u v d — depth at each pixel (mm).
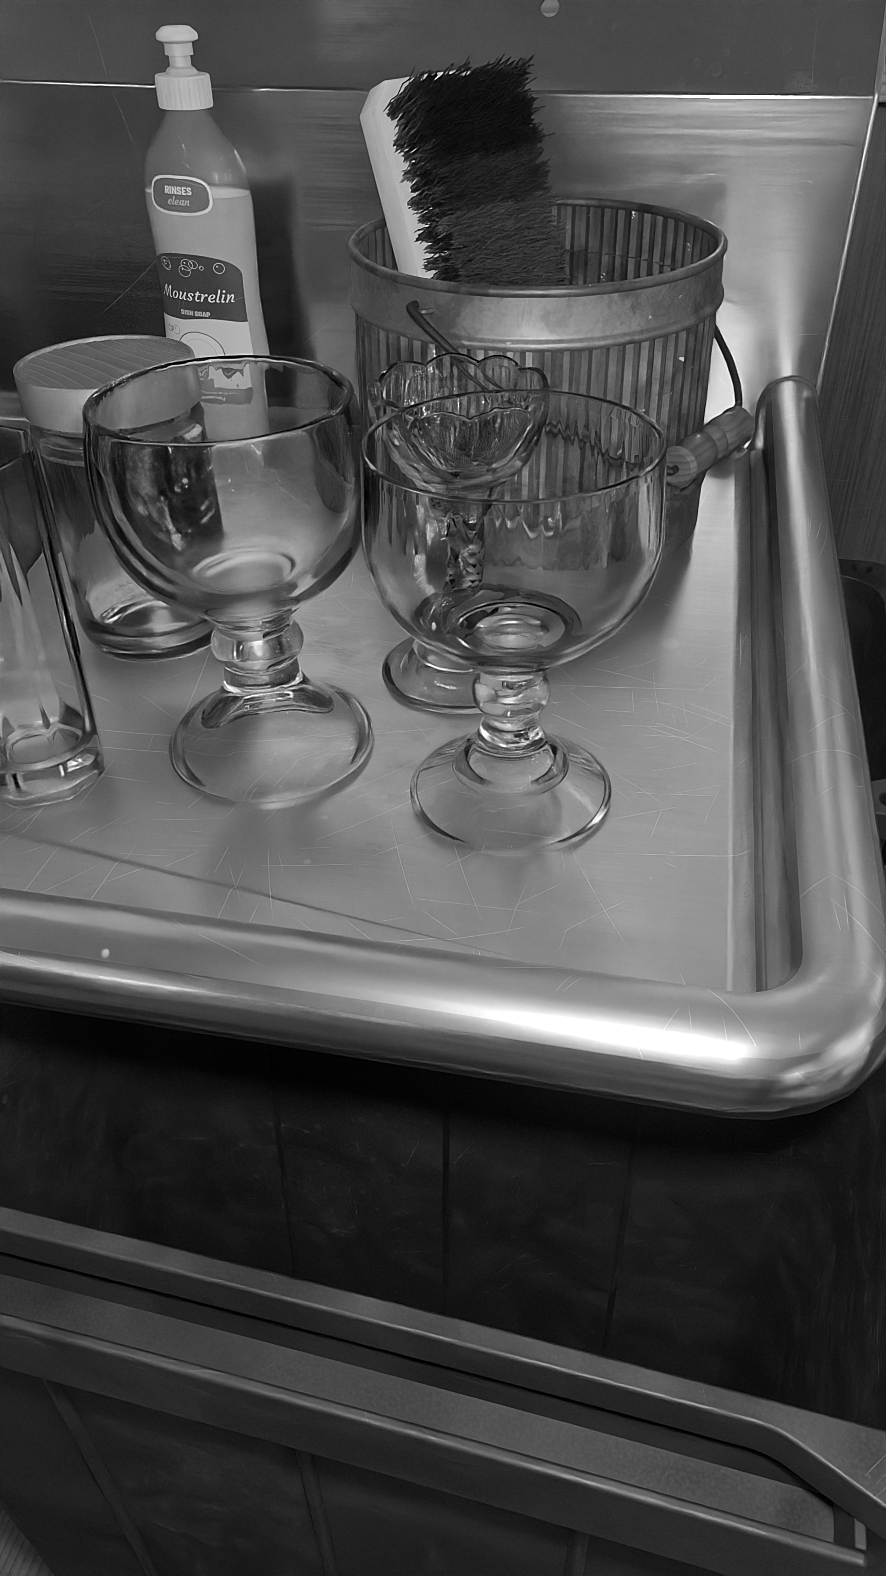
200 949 362
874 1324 545
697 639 619
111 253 833
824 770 433
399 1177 781
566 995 344
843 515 1051
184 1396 404
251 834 496
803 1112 340
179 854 487
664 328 603
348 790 520
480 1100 713
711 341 658
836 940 362
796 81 693
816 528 602
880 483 1027
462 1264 821
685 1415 370
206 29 754
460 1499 484
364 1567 575
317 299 823
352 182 771
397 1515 516
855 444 1011
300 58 744
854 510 1047
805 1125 651
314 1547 575
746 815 494
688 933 441
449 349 592
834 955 357
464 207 652
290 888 468
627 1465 399
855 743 452
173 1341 435
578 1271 789
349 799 514
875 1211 579
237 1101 779
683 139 718
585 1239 766
